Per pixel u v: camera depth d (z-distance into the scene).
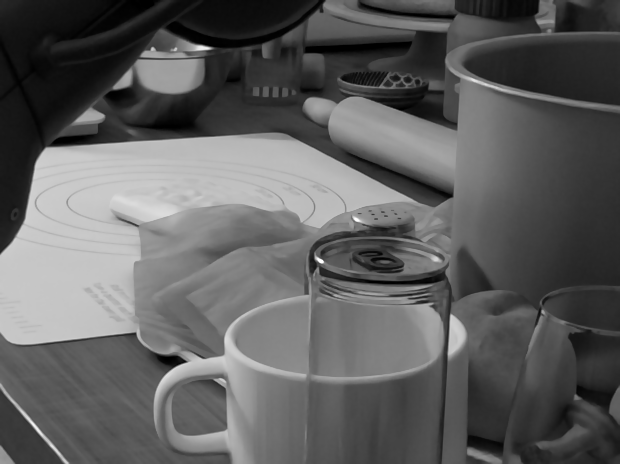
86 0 0.439
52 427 0.907
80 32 0.441
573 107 0.911
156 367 1.000
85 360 1.008
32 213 1.314
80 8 0.439
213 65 1.599
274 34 0.455
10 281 1.146
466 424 0.831
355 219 1.006
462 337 0.822
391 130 1.455
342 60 2.015
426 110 1.748
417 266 0.684
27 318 1.074
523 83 1.109
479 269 0.987
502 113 0.950
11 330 1.051
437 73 1.857
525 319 0.878
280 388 0.785
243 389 0.805
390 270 0.677
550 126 0.923
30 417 0.920
